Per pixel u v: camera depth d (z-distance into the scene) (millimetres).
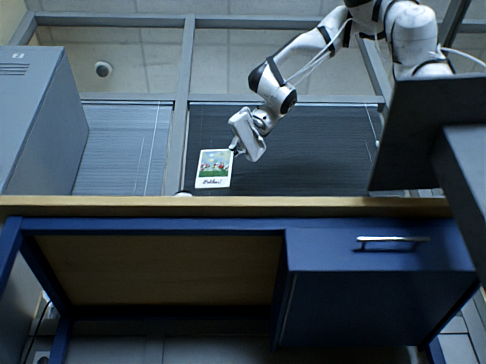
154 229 1100
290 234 1082
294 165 2071
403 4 1274
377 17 1400
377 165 1049
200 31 3009
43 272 1248
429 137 983
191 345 1500
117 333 1510
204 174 1504
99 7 2870
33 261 1202
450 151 916
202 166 1527
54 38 3029
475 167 869
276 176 2029
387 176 1079
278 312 1221
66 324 1445
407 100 904
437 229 1105
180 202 1099
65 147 1816
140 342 1502
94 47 3086
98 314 1475
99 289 1409
